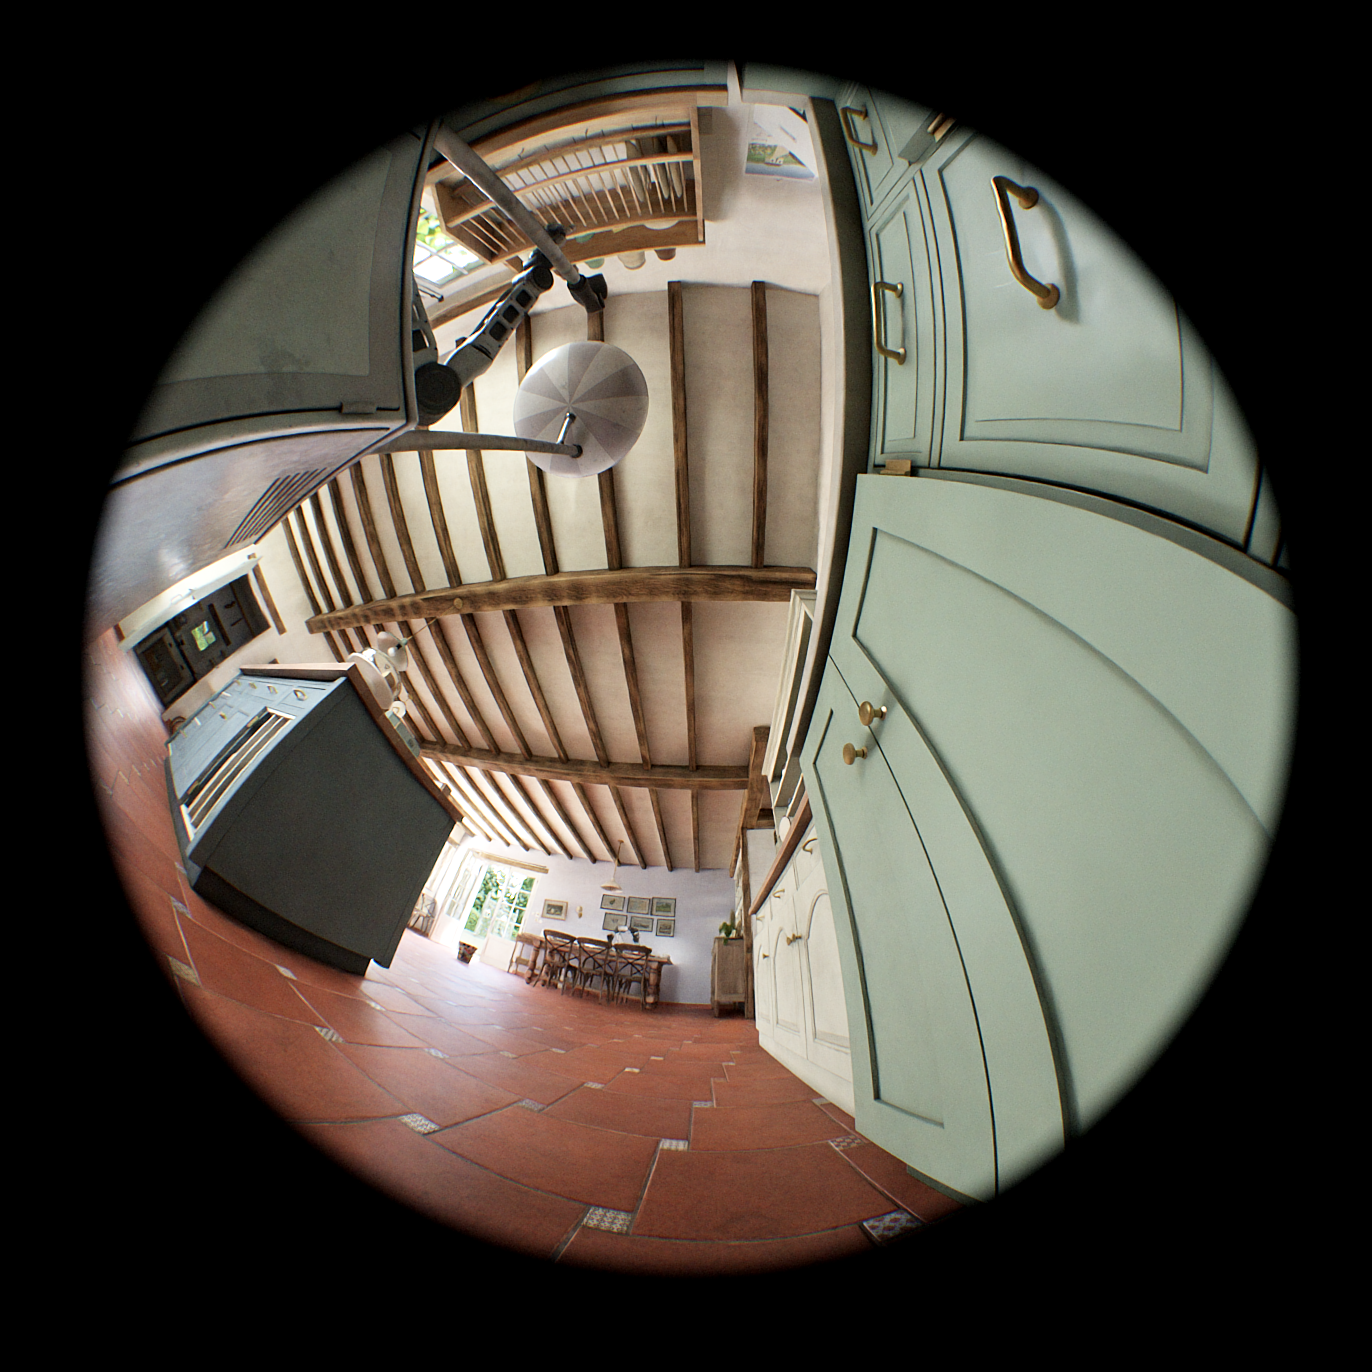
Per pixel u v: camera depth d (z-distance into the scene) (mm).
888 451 313
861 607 415
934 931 180
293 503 174
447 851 5419
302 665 746
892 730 322
